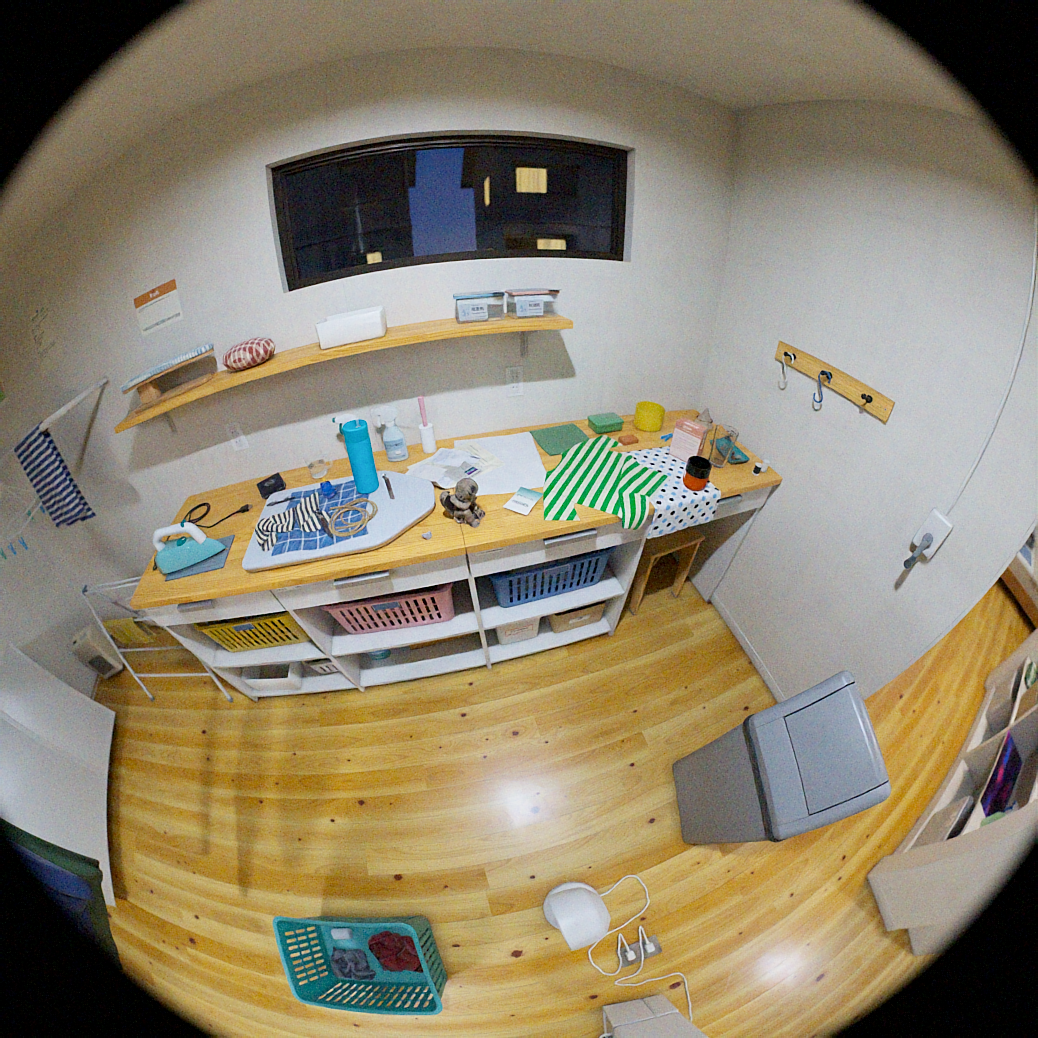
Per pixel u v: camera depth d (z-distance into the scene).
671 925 0.599
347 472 1.188
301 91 0.413
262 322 0.866
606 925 0.534
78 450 0.749
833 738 0.492
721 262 1.113
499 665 1.500
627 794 1.041
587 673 1.459
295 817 0.892
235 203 0.585
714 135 0.734
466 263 0.958
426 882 0.779
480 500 1.051
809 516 1.054
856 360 0.731
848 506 0.878
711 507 1.090
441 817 0.986
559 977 0.479
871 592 0.801
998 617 1.092
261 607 0.877
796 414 1.030
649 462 1.197
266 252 0.732
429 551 0.894
